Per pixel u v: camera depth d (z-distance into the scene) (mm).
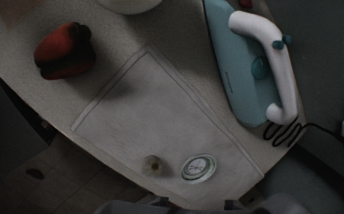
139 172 372
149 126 335
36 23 218
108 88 288
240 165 458
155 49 287
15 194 1231
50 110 274
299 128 488
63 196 1378
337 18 186
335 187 872
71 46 187
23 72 237
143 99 312
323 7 197
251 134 425
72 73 214
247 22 206
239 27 221
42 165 1212
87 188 1409
